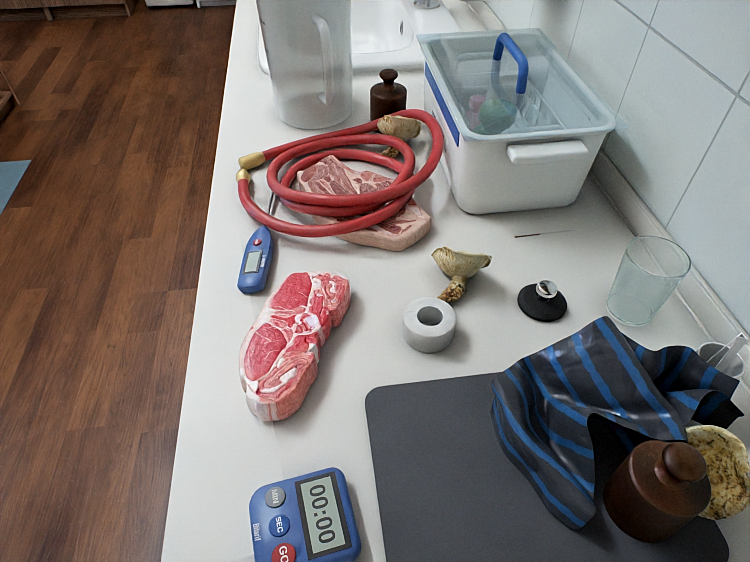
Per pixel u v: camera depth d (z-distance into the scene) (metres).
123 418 1.363
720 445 0.368
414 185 0.577
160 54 2.910
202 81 2.683
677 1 0.491
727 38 0.437
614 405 0.401
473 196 0.584
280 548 0.342
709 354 0.419
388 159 0.660
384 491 0.383
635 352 0.404
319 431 0.420
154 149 2.245
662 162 0.535
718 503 0.365
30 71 2.764
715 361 0.421
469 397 0.437
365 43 1.225
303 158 0.690
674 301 0.516
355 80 0.845
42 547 1.147
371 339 0.484
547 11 0.751
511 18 0.882
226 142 0.717
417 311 0.474
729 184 0.451
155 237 1.852
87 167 2.152
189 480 0.392
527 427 0.386
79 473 1.261
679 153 0.509
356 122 0.754
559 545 0.357
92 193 2.030
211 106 2.503
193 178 2.098
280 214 0.609
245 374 0.426
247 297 0.520
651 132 0.548
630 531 0.357
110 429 1.341
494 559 0.351
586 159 0.562
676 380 0.418
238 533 0.366
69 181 2.084
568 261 0.555
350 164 0.680
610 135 0.624
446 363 0.465
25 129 2.359
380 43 1.208
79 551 1.141
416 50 0.882
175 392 1.416
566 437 0.391
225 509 0.378
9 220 1.918
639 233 0.577
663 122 0.527
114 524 1.180
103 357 1.496
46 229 1.883
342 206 0.561
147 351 1.510
